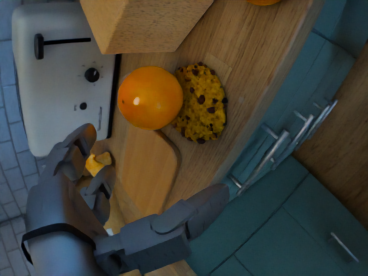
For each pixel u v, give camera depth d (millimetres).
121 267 131
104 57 379
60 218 115
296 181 877
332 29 286
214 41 248
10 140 701
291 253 603
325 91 583
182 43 286
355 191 876
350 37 402
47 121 378
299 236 661
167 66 320
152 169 400
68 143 187
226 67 247
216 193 142
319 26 243
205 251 549
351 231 737
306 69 319
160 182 391
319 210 782
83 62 358
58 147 185
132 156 445
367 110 769
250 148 400
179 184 371
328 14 237
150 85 236
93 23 234
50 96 354
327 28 267
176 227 126
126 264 126
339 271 578
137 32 225
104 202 209
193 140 306
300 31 178
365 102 768
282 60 197
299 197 808
